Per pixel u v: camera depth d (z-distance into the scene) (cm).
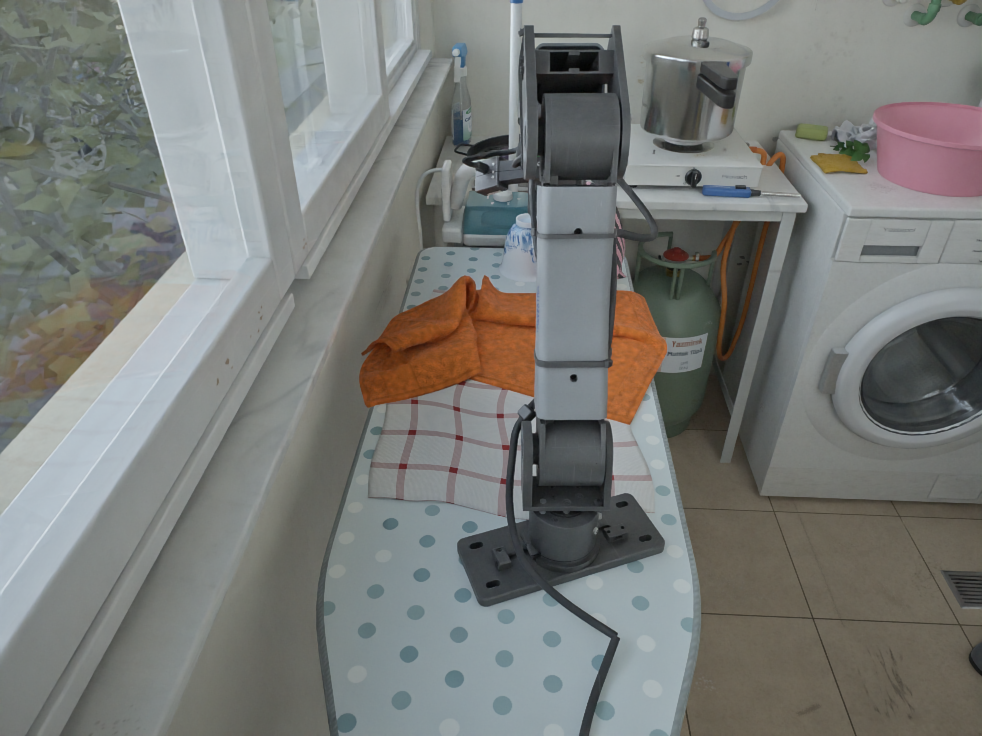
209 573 49.5
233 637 63.5
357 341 107.7
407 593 64.1
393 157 119.7
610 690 56.6
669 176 162.2
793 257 173.3
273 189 69.6
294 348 72.5
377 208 102.0
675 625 61.4
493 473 76.7
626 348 95.6
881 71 182.3
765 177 171.1
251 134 63.7
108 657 44.3
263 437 61.2
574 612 60.3
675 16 177.5
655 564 66.8
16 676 35.7
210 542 51.8
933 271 151.0
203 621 46.4
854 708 145.4
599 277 57.1
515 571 64.7
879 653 155.6
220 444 60.5
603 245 56.0
